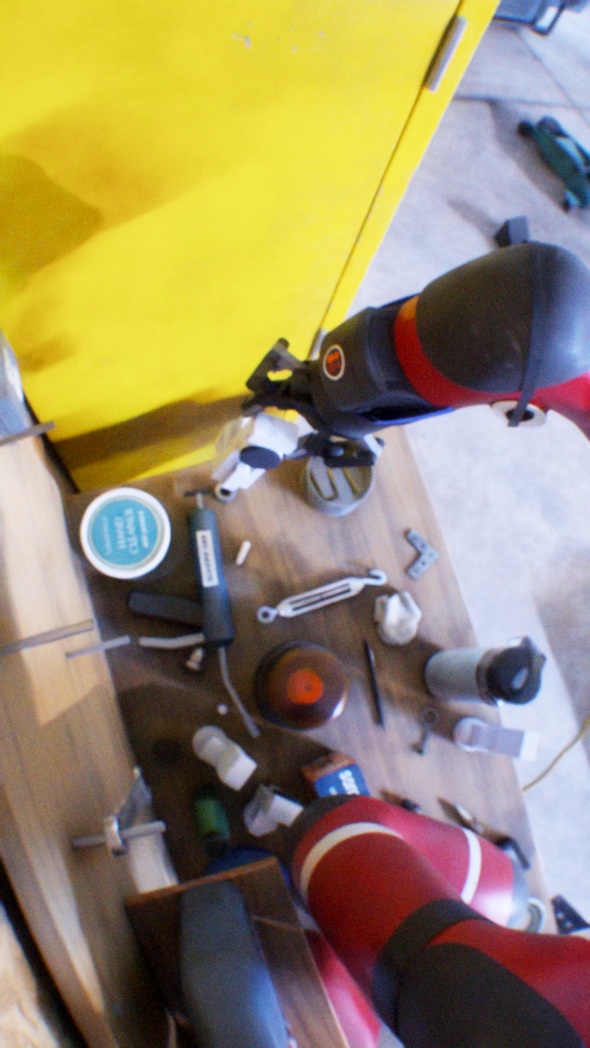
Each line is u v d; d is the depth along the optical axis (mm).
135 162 504
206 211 608
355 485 1027
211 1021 283
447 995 239
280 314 883
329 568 1002
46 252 583
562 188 2498
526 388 349
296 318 909
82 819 430
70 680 576
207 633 906
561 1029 188
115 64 387
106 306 721
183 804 879
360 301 2143
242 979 304
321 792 803
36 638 365
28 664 431
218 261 706
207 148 516
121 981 338
